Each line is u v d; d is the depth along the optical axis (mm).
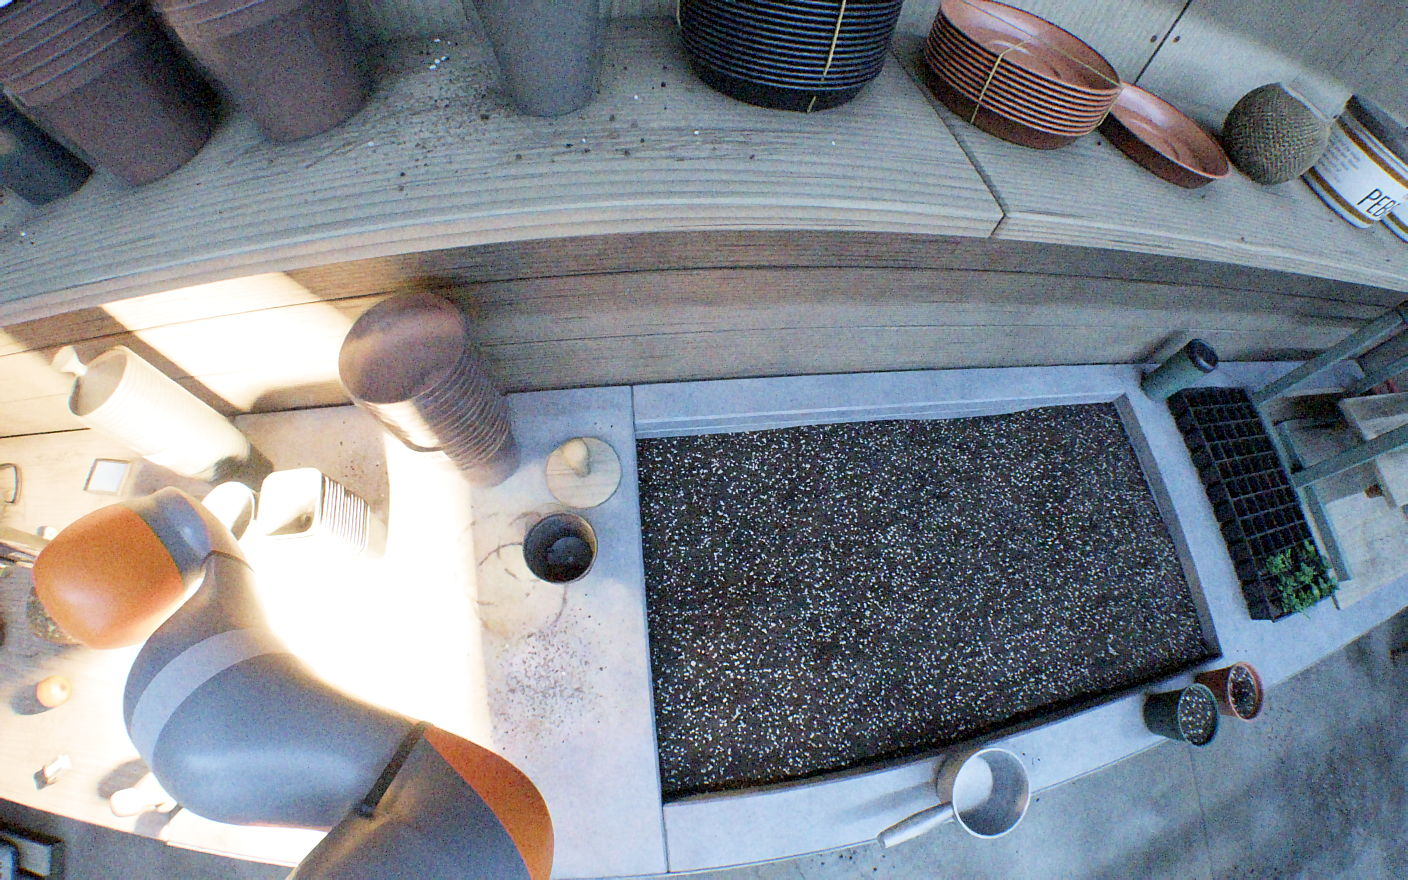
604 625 718
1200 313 818
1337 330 917
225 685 251
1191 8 333
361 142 280
